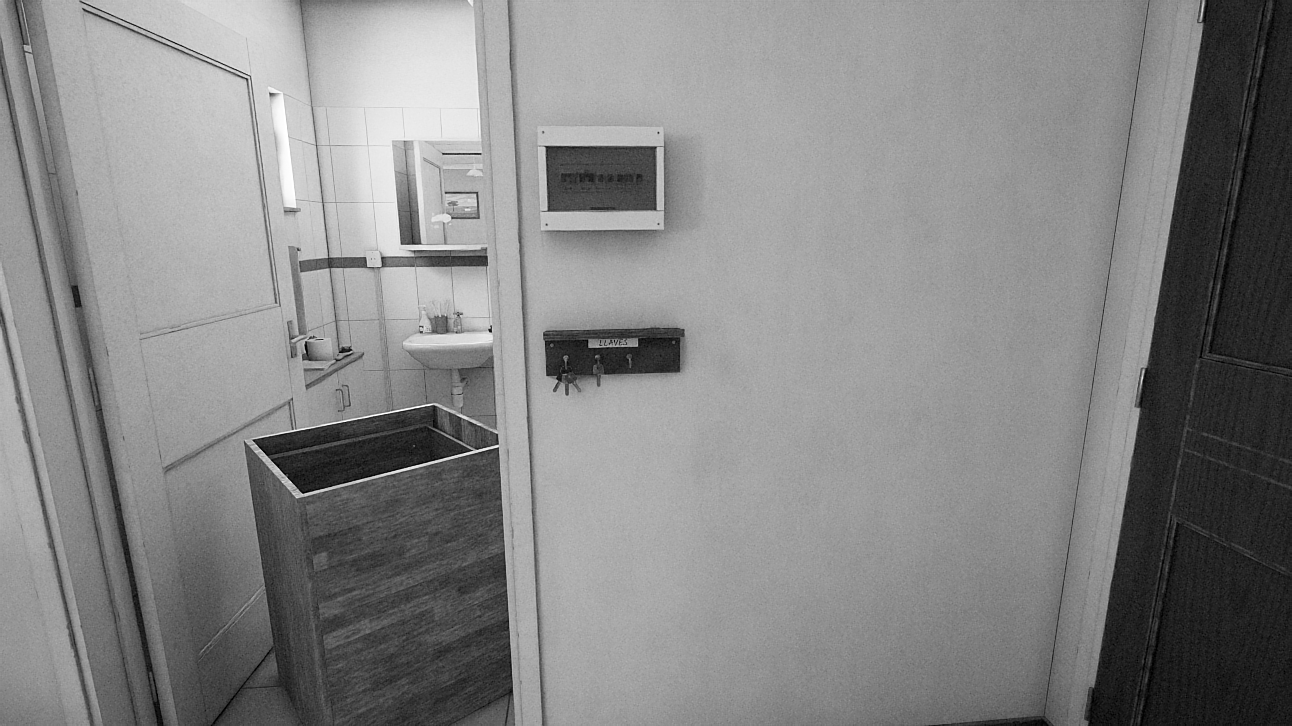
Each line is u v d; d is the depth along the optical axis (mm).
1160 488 1383
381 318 3703
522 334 1398
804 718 1700
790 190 1402
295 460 1998
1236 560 1237
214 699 1870
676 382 1469
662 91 1332
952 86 1390
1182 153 1312
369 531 1607
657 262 1406
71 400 1437
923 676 1711
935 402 1543
